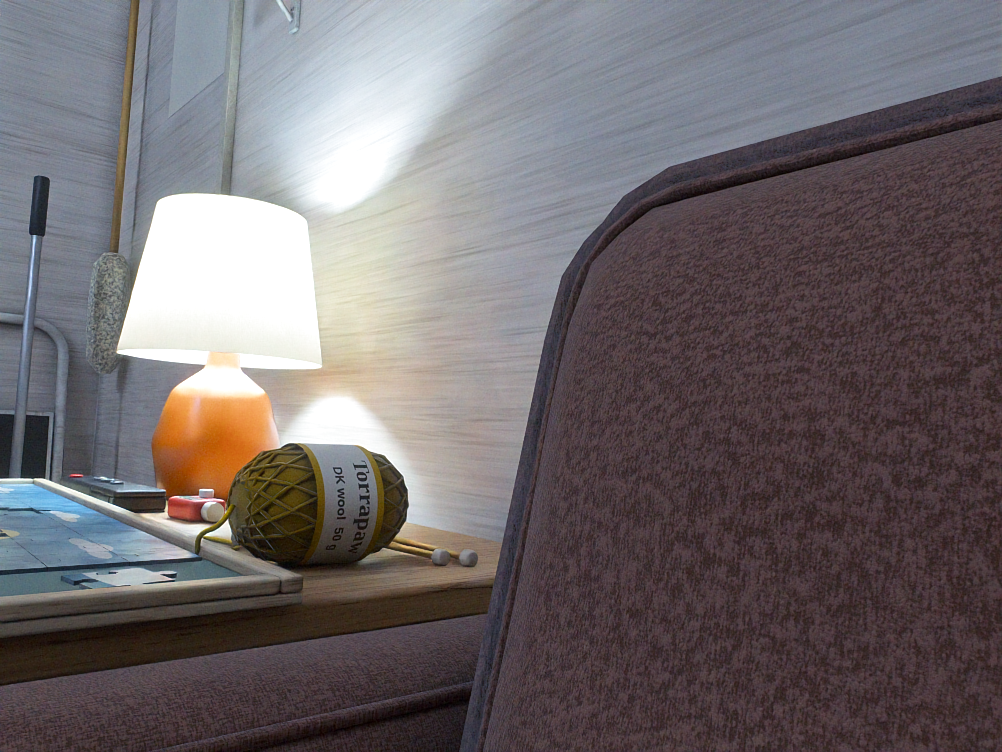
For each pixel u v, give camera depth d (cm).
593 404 23.2
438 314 79.3
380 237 89.2
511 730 22.4
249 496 44.9
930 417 15.4
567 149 66.9
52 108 172.4
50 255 171.4
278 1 109.7
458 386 75.8
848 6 48.7
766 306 19.5
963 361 15.3
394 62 90.1
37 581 36.4
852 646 15.4
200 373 82.6
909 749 14.0
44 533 49.2
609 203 62.7
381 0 93.6
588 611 21.2
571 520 22.7
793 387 17.9
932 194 17.6
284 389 104.8
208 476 78.3
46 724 22.5
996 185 16.5
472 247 75.9
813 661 15.8
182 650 34.9
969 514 14.4
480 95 77.0
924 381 15.7
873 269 17.7
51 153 172.0
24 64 169.1
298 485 45.2
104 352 156.8
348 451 48.8
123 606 32.4
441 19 83.4
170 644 34.6
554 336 29.5
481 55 77.4
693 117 57.1
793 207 20.7
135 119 172.8
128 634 33.4
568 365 25.8
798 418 17.5
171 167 150.3
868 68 47.4
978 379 15.0
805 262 19.3
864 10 47.9
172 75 154.5
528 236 69.8
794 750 15.6
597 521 21.7
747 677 16.8
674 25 59.2
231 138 126.2
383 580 44.4
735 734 16.7
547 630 22.3
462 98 79.3
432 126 83.0
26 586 35.3
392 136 89.1
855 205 19.2
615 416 22.2
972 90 20.4
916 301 16.6
